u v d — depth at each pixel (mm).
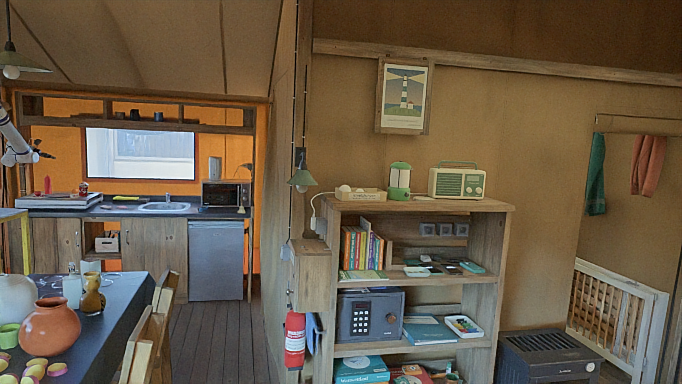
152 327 2188
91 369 1846
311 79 2169
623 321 3252
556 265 2682
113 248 4158
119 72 4198
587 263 3711
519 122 2454
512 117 2440
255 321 4025
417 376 2356
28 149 3646
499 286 2143
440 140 2379
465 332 2227
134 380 1924
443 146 2389
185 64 4080
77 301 2351
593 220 3770
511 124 2446
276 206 3687
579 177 2621
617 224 3524
